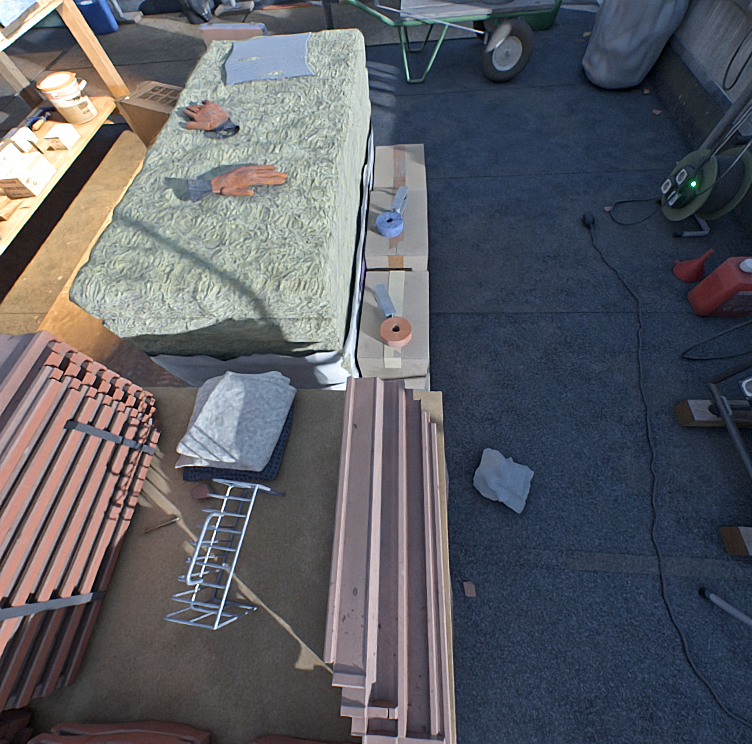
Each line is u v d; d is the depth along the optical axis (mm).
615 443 1150
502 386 1278
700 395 1205
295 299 675
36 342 473
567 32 2587
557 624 937
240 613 513
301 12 3168
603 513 1055
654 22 1836
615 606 946
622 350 1310
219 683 476
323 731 445
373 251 1102
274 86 1009
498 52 2174
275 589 524
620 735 828
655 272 1471
